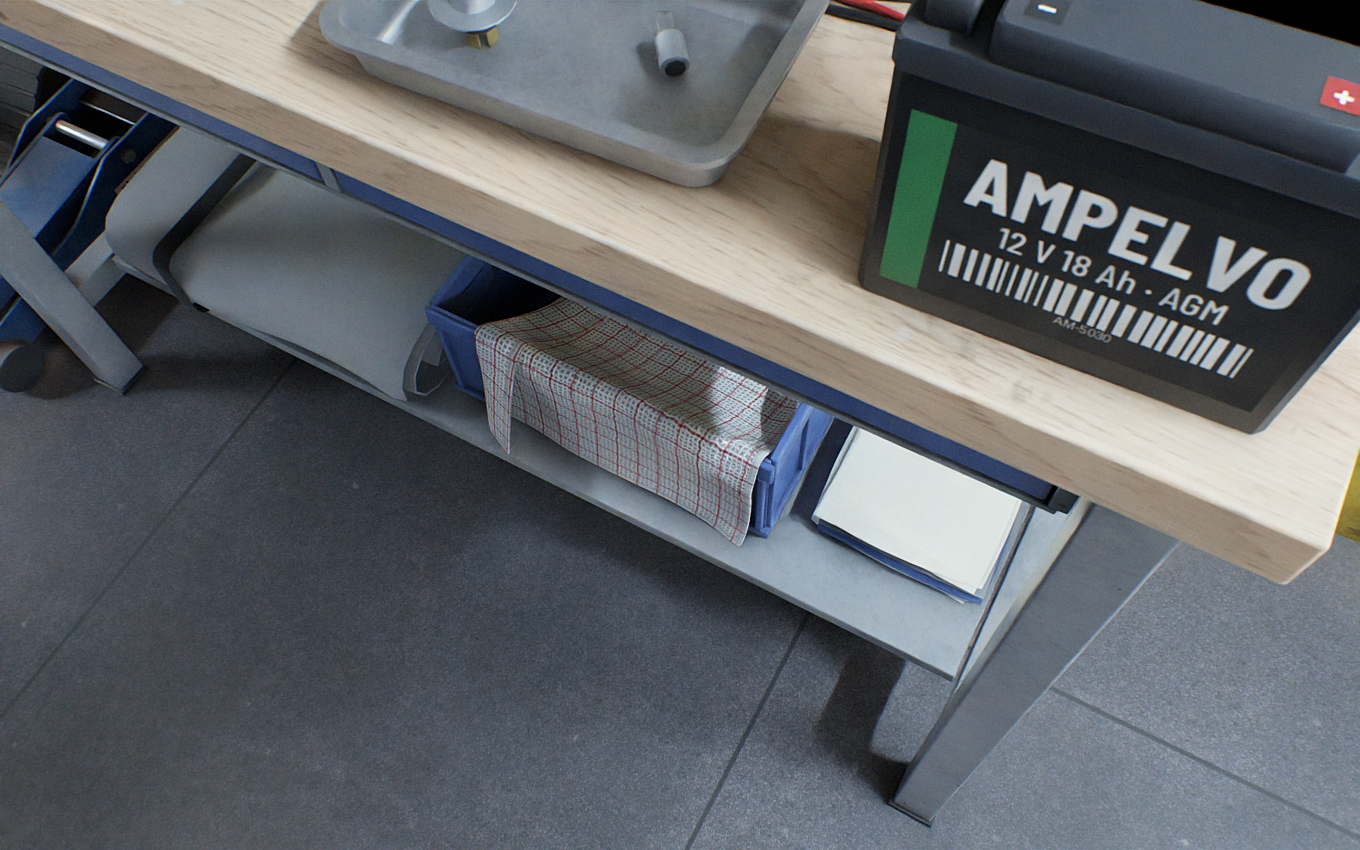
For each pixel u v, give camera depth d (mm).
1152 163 361
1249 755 1244
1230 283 386
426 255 1265
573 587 1365
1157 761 1244
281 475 1452
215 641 1348
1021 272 431
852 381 496
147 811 1256
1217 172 352
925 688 1292
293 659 1334
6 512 1440
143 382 1527
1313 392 456
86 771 1279
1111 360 448
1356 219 343
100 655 1344
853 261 495
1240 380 423
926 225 434
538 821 1236
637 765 1261
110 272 1416
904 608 1150
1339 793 1222
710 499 1155
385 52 517
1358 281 361
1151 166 362
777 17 558
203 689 1320
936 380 465
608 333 1195
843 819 1226
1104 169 372
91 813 1257
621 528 1400
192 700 1314
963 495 1157
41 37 630
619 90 543
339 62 564
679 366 1173
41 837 1246
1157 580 1344
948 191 413
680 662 1316
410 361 1221
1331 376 459
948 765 1017
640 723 1284
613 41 559
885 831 1219
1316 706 1267
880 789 1240
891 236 449
